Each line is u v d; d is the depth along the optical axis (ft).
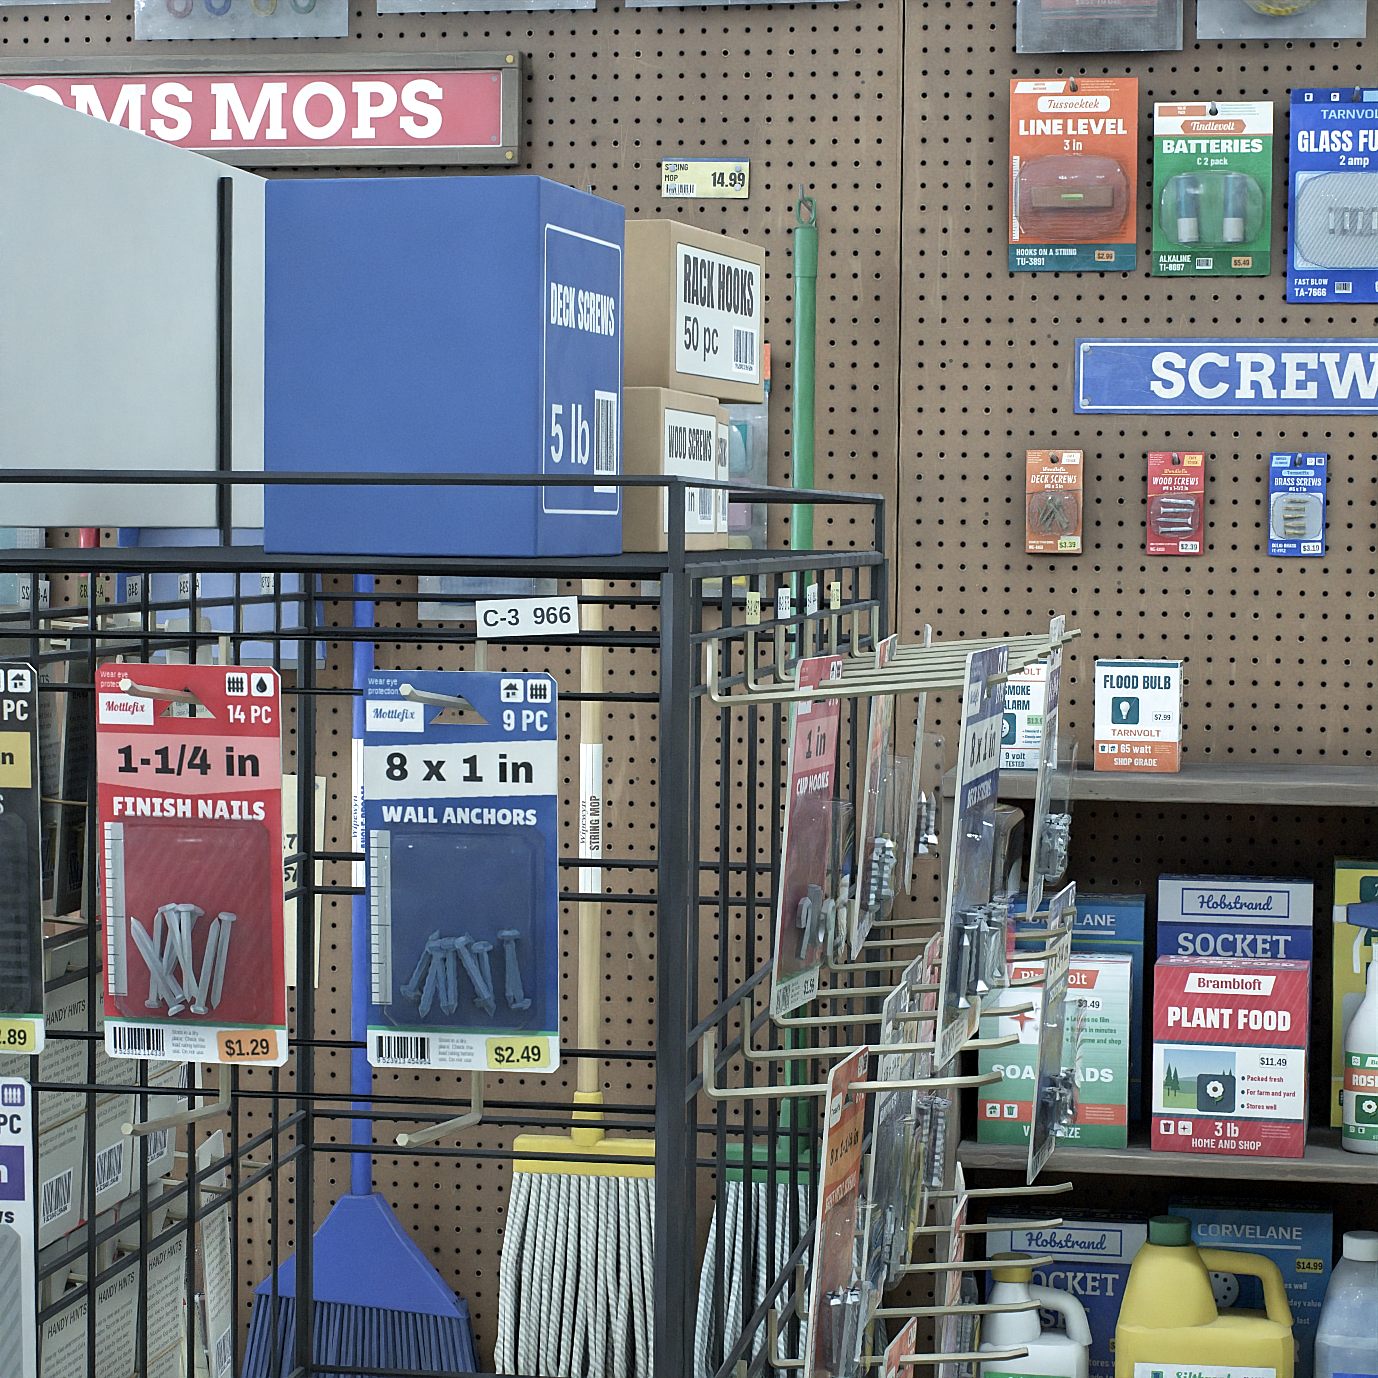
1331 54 12.293
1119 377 12.467
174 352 5.095
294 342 3.837
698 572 3.702
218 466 5.323
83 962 4.875
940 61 12.526
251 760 3.549
